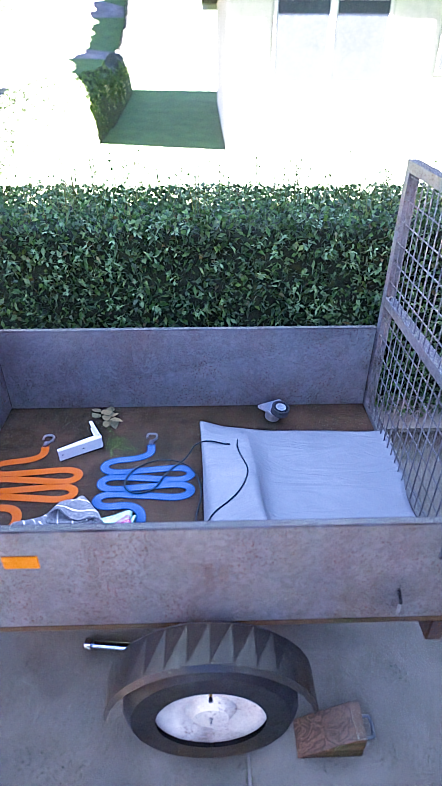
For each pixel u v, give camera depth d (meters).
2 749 1.288
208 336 1.672
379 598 1.114
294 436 1.675
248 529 0.981
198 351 1.701
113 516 1.371
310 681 1.137
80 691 1.404
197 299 2.051
